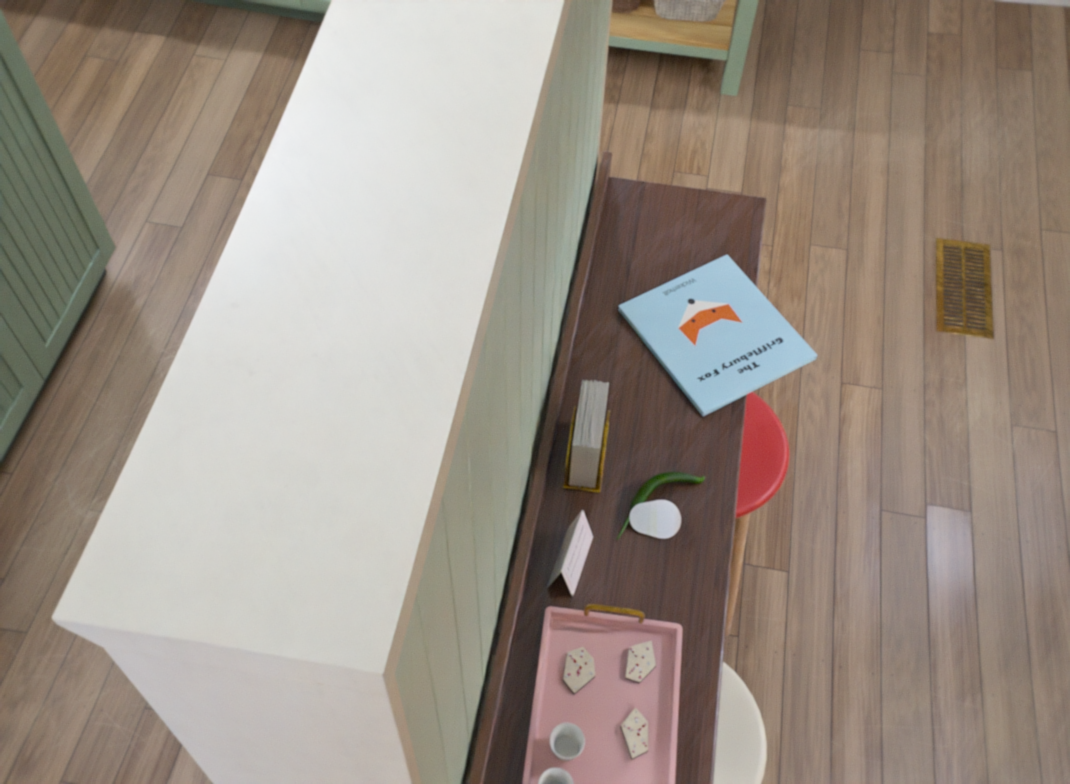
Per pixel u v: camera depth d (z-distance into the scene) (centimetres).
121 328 310.0
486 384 107.5
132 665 85.7
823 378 304.1
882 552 275.5
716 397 184.2
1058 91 366.8
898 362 307.4
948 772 247.0
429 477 86.3
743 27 344.4
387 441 88.1
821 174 346.7
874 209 338.7
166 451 87.3
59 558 271.8
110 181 340.2
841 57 376.1
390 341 93.6
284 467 86.7
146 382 300.2
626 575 167.4
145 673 86.9
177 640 79.2
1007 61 374.7
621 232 205.7
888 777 246.0
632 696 156.6
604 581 166.8
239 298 95.8
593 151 197.2
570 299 201.0
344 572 81.8
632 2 355.8
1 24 251.6
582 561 167.5
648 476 176.9
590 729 154.0
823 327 313.8
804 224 335.2
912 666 259.7
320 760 99.5
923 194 342.2
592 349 190.7
